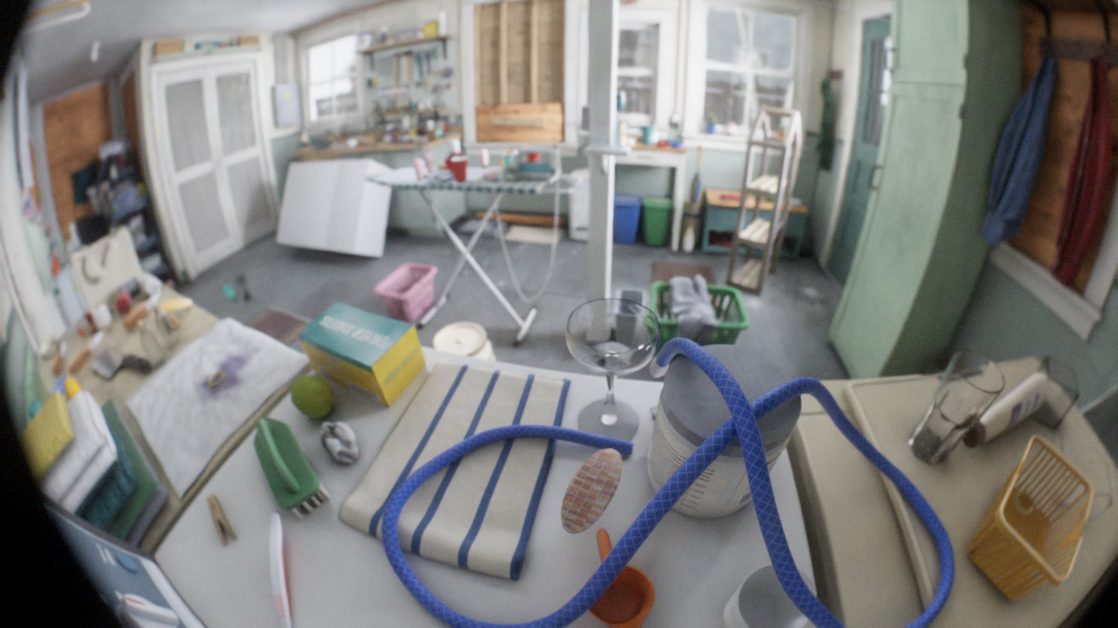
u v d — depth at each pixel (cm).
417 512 26.8
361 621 14.7
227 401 33.4
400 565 20.1
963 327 112.1
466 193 355.6
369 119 334.7
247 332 49.1
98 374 20.5
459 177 159.2
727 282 251.4
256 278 228.0
